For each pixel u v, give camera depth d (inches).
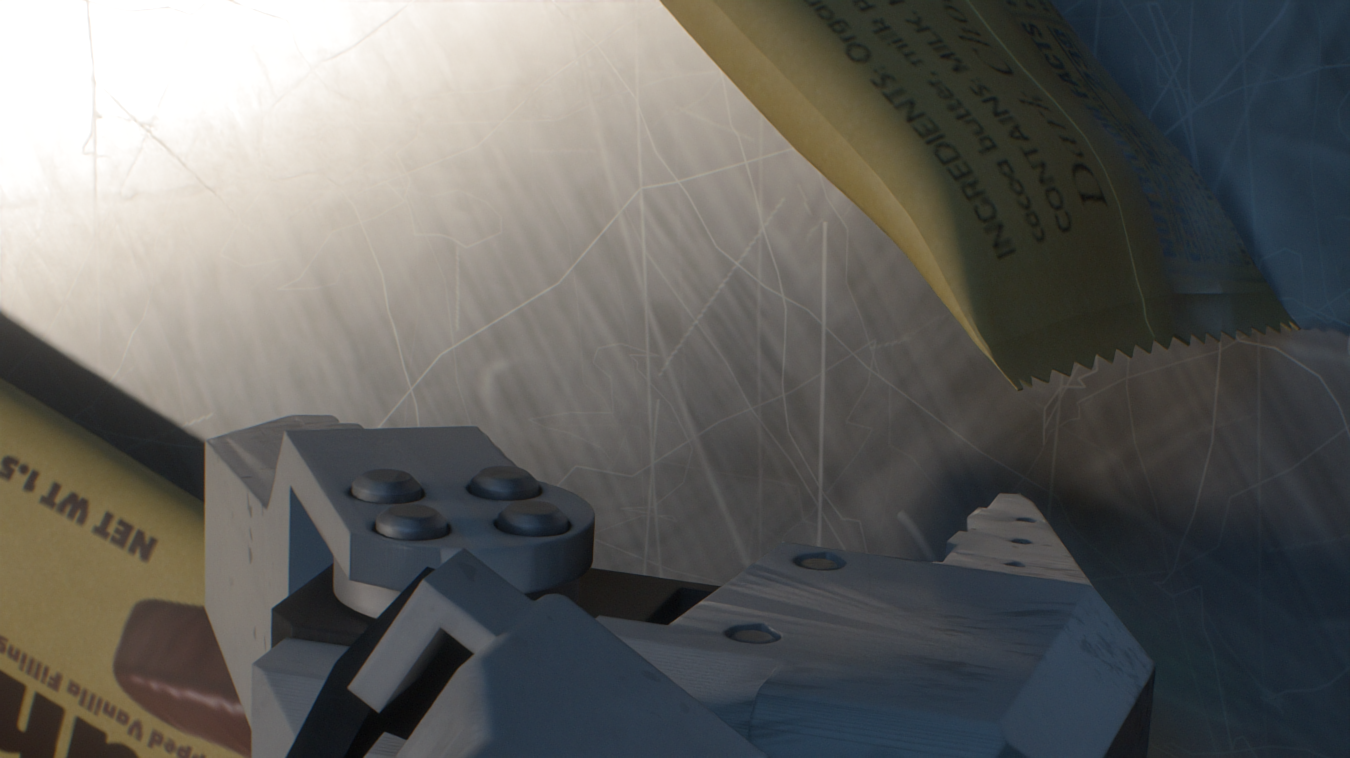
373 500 11.77
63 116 17.69
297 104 17.07
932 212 13.05
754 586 11.66
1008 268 13.13
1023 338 13.09
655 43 16.18
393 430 12.56
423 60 16.73
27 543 17.17
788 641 11.17
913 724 10.63
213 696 16.85
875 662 11.04
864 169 13.16
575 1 16.33
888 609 11.53
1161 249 13.98
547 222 16.55
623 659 9.92
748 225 16.09
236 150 17.26
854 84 13.20
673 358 16.35
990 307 13.01
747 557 16.31
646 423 16.45
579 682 9.66
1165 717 15.50
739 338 16.18
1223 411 15.20
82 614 17.08
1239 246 14.90
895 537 15.96
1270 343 15.07
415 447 12.38
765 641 11.18
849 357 15.95
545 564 11.50
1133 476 15.42
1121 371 15.38
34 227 17.86
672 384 16.37
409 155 16.83
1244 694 15.32
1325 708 15.17
